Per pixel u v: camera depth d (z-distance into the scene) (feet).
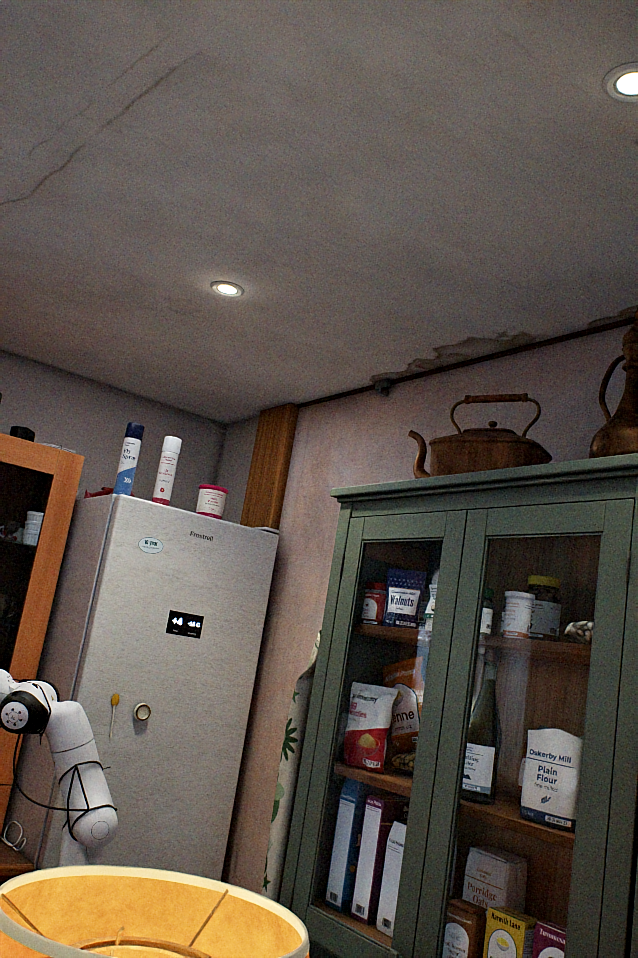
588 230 5.655
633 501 4.921
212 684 9.133
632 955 4.221
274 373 9.493
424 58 4.340
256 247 6.636
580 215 5.498
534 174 5.148
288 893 6.457
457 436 6.568
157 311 8.253
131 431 9.213
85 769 7.121
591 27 3.971
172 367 9.858
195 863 8.853
